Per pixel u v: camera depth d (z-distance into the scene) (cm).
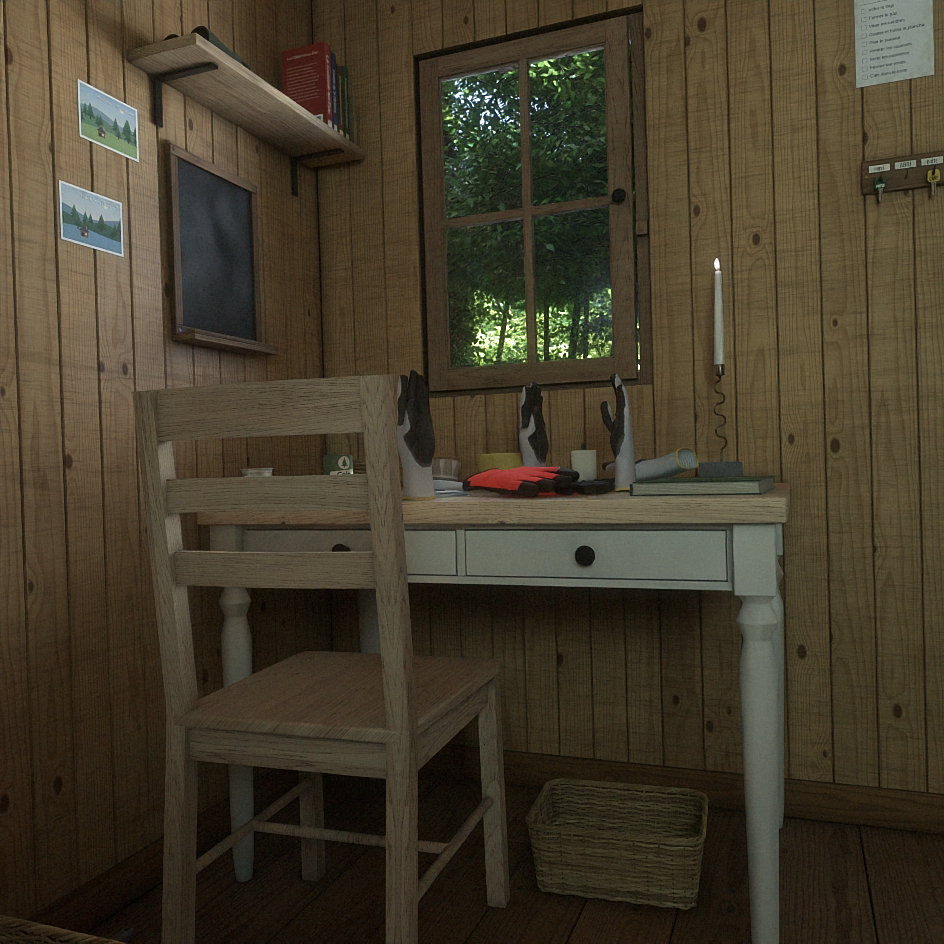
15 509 139.0
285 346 213.8
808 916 148.9
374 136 223.5
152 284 169.9
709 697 195.2
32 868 140.3
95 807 153.1
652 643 199.7
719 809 198.1
